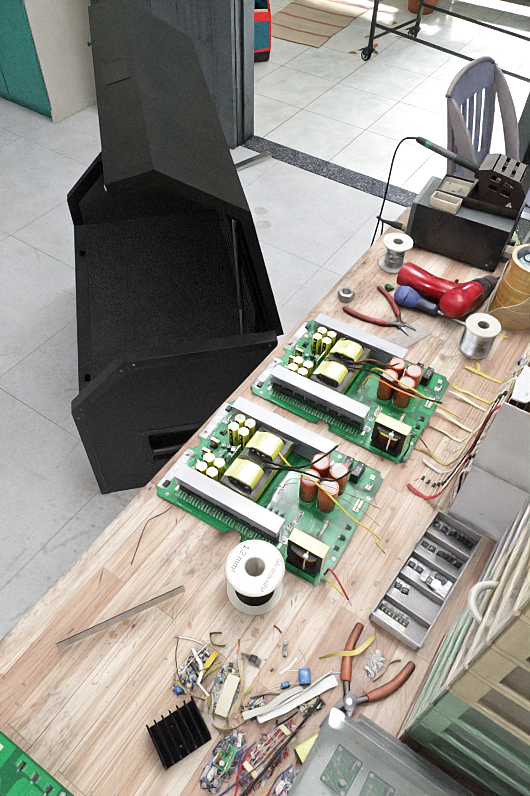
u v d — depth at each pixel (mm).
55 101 3158
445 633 828
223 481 921
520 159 2265
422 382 1104
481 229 1262
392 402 1079
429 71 3716
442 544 900
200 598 852
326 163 3017
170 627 826
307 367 1069
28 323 2265
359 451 1016
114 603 846
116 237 2114
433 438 1036
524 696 478
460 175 2063
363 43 3969
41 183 2863
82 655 802
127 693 773
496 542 907
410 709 760
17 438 1932
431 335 1195
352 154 3084
